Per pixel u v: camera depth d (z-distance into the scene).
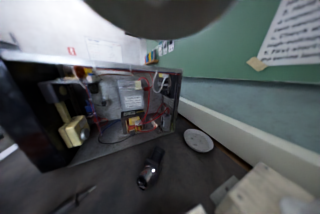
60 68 0.212
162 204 0.156
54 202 0.151
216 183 0.191
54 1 1.708
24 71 0.132
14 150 0.241
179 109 0.504
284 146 0.179
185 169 0.217
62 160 0.185
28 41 1.736
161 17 0.131
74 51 2.083
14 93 0.121
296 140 0.184
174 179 0.194
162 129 0.344
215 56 0.310
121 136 0.291
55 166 0.181
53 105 0.176
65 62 0.136
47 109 0.162
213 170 0.218
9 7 1.520
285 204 0.104
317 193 0.144
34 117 0.140
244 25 0.229
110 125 0.355
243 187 0.125
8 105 0.122
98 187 0.174
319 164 0.143
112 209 0.147
